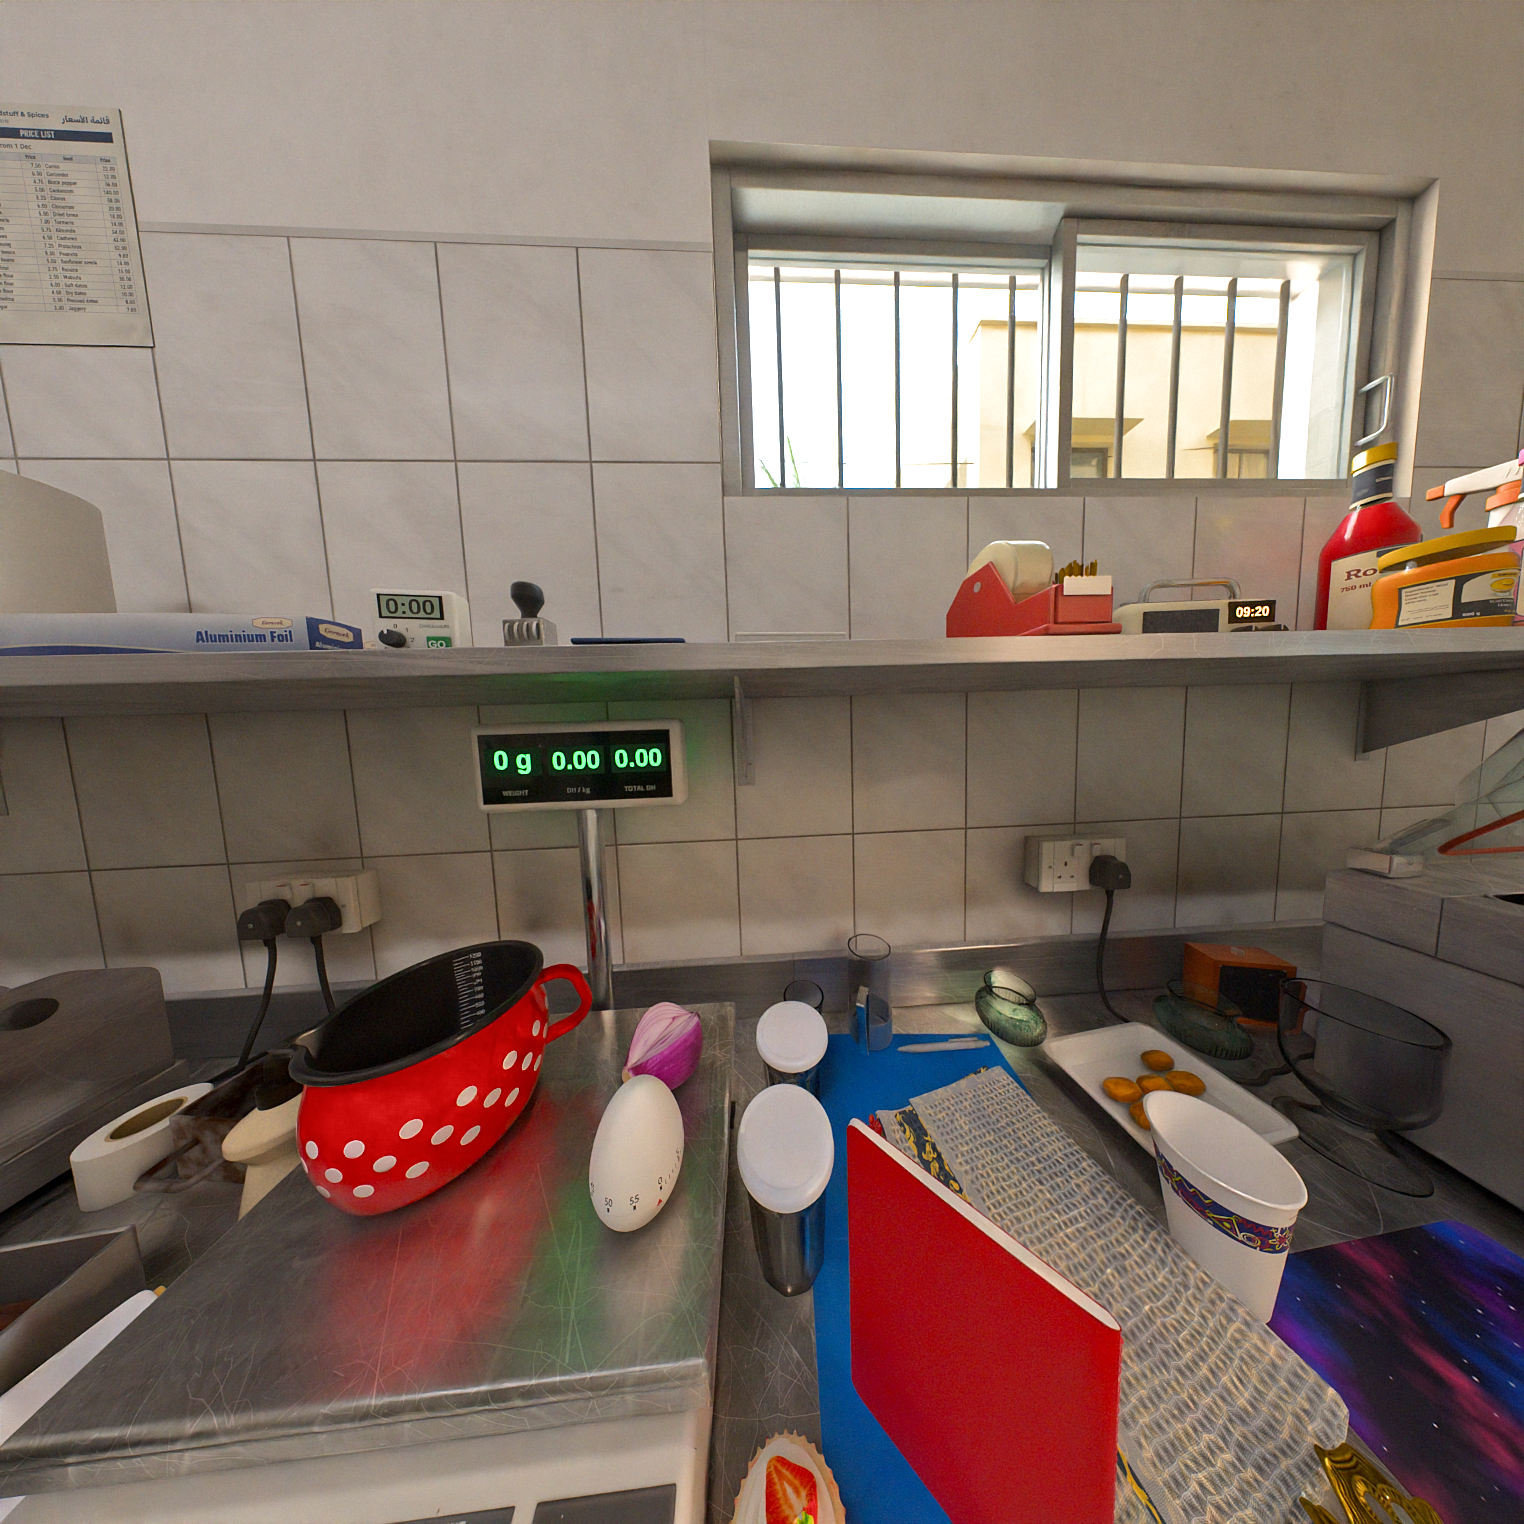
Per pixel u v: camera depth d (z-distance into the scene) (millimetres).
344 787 513
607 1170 218
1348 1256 286
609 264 484
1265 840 598
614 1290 204
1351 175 531
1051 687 525
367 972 534
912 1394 206
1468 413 564
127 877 506
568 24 462
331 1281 211
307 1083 216
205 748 499
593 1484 165
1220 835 593
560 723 393
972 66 491
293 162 456
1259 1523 187
